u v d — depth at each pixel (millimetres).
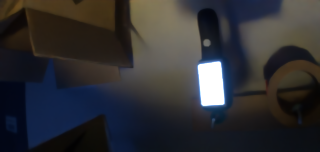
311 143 333
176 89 504
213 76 372
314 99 323
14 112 1232
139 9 581
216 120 386
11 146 1275
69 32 347
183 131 486
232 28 439
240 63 426
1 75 533
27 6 302
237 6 434
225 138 432
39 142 860
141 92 558
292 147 354
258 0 409
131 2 600
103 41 409
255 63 409
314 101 312
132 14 594
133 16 591
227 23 446
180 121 492
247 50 419
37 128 877
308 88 347
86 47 356
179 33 509
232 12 440
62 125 754
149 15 561
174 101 504
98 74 516
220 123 421
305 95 334
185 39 499
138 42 575
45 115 833
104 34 430
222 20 452
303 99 335
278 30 385
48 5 337
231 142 424
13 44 527
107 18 457
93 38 390
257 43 408
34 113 898
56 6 351
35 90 899
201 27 387
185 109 488
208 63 377
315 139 330
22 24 553
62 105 758
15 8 320
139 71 566
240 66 426
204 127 439
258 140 394
